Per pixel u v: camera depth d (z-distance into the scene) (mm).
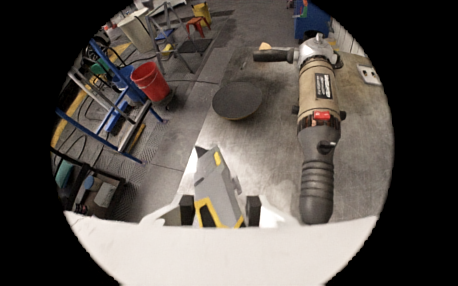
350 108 308
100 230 60
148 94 1573
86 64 2718
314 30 1509
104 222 66
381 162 242
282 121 331
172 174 1353
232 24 2476
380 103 295
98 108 2197
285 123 327
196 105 1690
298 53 343
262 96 377
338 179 252
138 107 1972
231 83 385
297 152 292
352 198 232
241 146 325
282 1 2690
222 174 123
